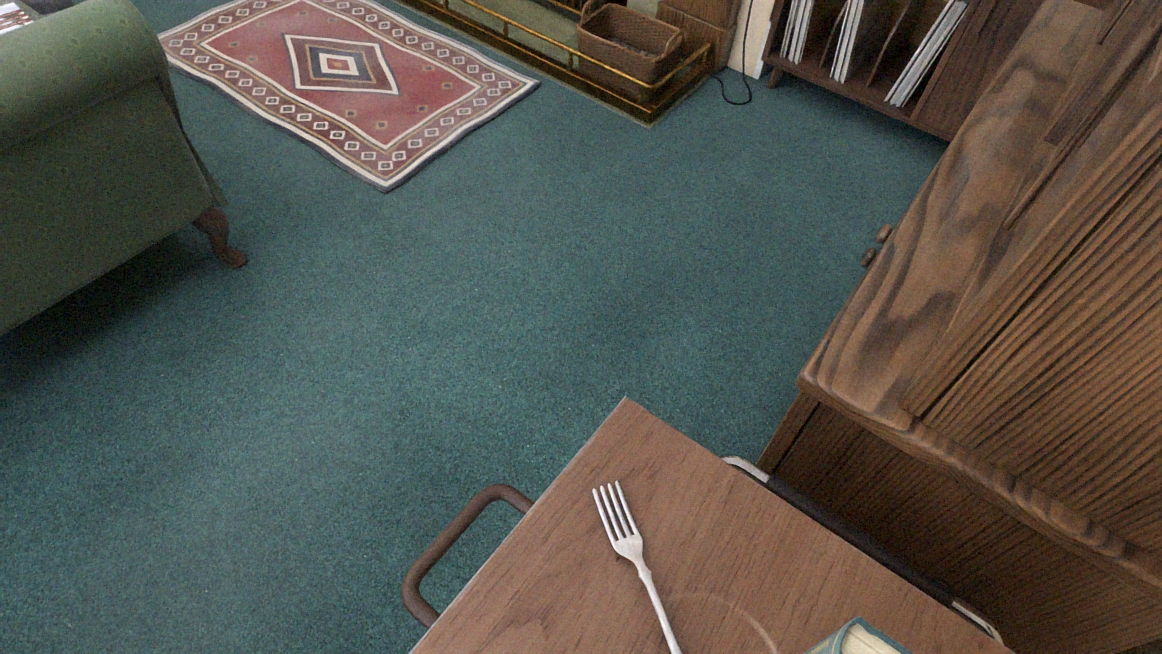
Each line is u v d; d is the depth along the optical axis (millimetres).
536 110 2005
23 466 1248
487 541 1220
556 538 488
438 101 1991
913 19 2012
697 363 1488
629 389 1436
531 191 1790
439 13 2240
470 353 1465
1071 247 417
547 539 487
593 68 2058
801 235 1756
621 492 504
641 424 549
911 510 647
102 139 1173
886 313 656
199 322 1467
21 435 1284
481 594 461
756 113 2069
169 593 1132
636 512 504
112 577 1141
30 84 1033
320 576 1164
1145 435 464
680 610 463
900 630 465
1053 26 1028
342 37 2162
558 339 1503
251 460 1284
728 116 2050
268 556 1179
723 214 1785
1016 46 985
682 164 1899
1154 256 391
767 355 1514
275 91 1968
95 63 1089
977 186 783
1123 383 450
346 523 1223
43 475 1240
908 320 652
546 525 493
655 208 1782
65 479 1238
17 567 1141
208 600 1129
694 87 2124
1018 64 954
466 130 1908
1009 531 585
